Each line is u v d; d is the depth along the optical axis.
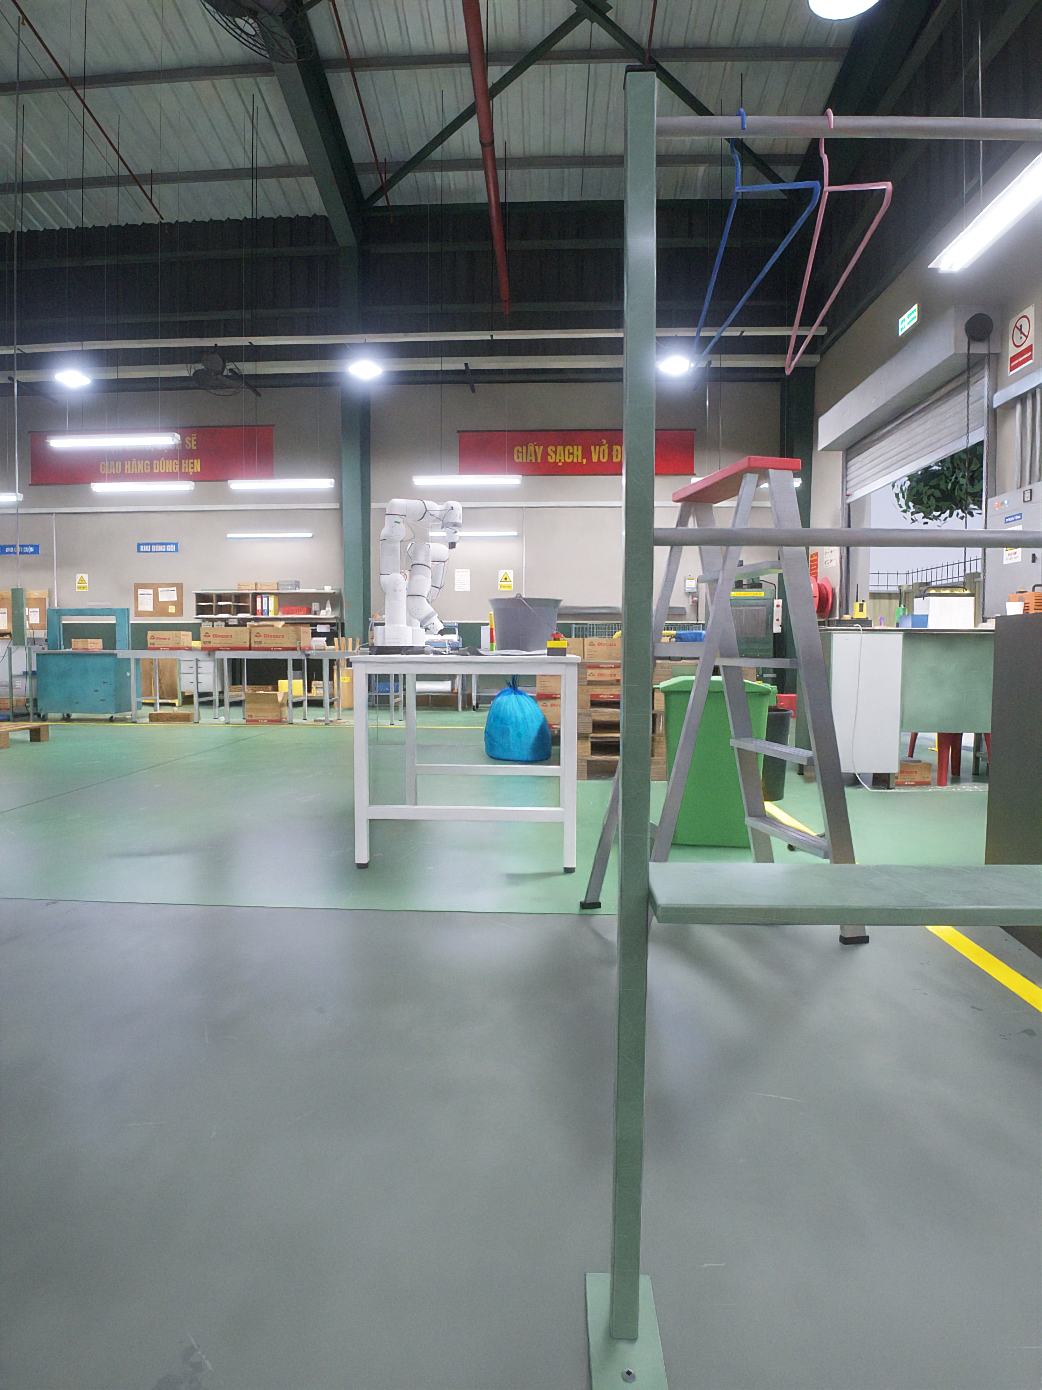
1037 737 1.925
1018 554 5.028
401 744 6.189
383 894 2.407
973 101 6.023
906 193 7.197
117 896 2.355
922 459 6.651
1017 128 0.738
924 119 0.742
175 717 7.952
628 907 0.796
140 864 2.711
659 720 4.470
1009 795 2.065
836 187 0.713
